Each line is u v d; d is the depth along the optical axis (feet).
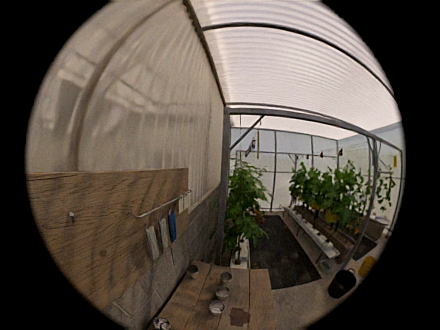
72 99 0.248
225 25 1.530
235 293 1.078
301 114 2.150
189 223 2.205
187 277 1.467
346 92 2.204
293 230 6.373
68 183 0.249
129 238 0.668
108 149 0.698
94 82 0.392
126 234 0.649
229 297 0.988
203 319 0.480
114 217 0.575
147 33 0.614
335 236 2.926
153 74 1.028
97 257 0.285
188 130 2.378
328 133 7.790
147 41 0.713
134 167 1.003
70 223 0.196
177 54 1.428
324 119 1.955
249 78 4.186
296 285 1.795
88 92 0.373
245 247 4.102
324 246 2.596
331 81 2.289
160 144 1.457
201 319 0.477
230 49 2.642
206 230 3.596
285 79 3.579
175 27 1.006
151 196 1.066
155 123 1.293
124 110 0.786
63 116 0.219
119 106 0.728
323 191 4.339
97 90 0.454
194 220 2.495
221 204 2.559
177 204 1.621
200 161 3.156
